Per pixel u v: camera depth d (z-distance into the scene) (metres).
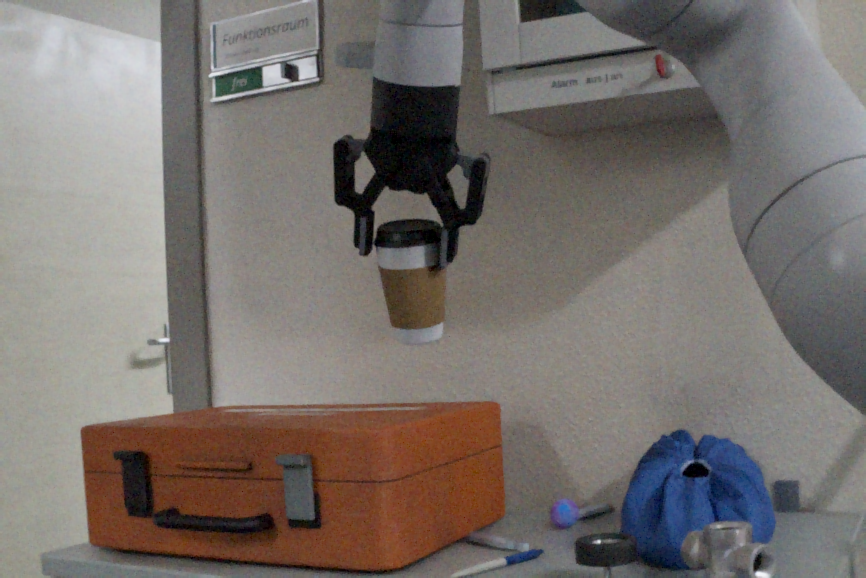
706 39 0.597
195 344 1.702
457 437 1.246
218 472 1.181
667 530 1.042
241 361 1.674
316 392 1.608
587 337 1.413
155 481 1.221
